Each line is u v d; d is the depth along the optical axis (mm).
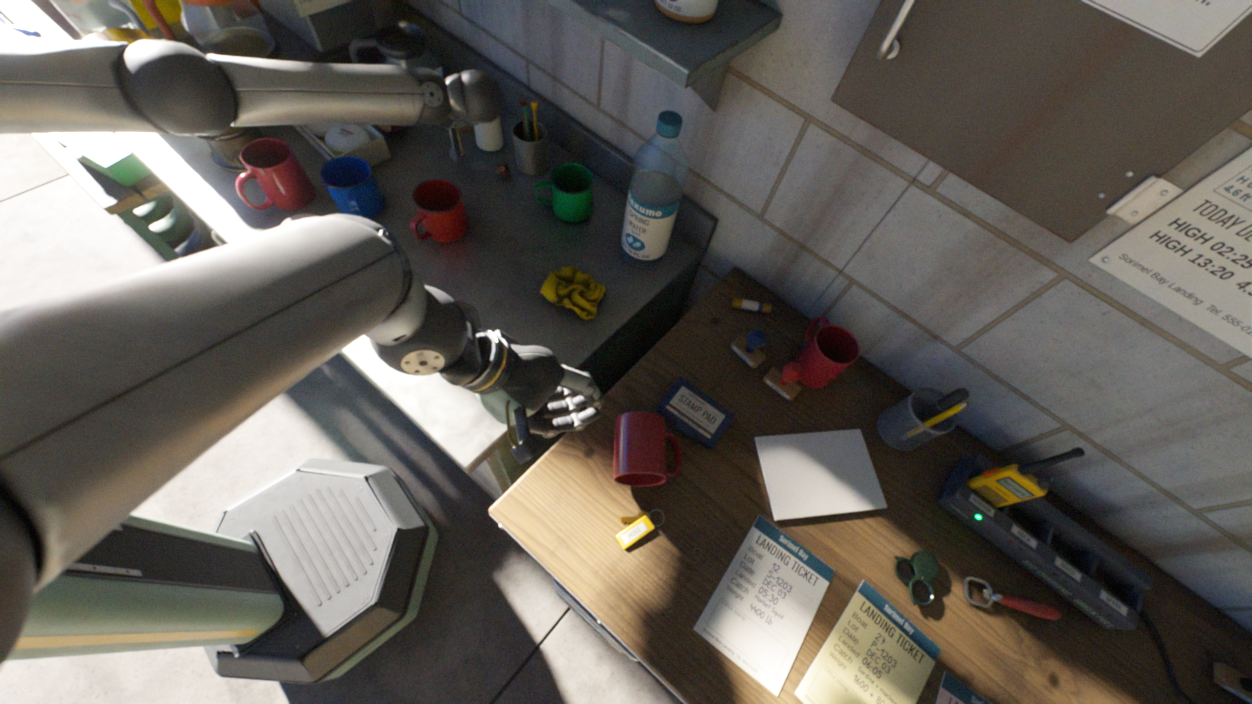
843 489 803
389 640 1351
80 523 134
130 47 515
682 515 753
